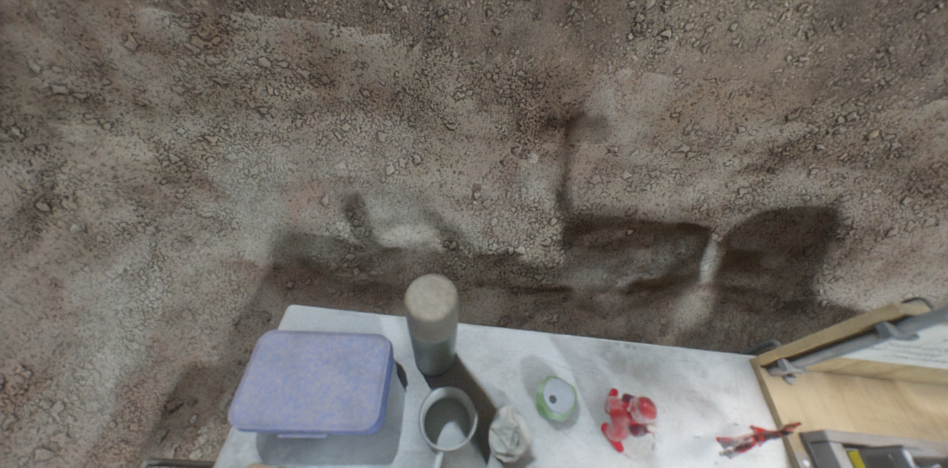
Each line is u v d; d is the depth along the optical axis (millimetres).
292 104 1005
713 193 1113
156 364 1064
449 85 893
